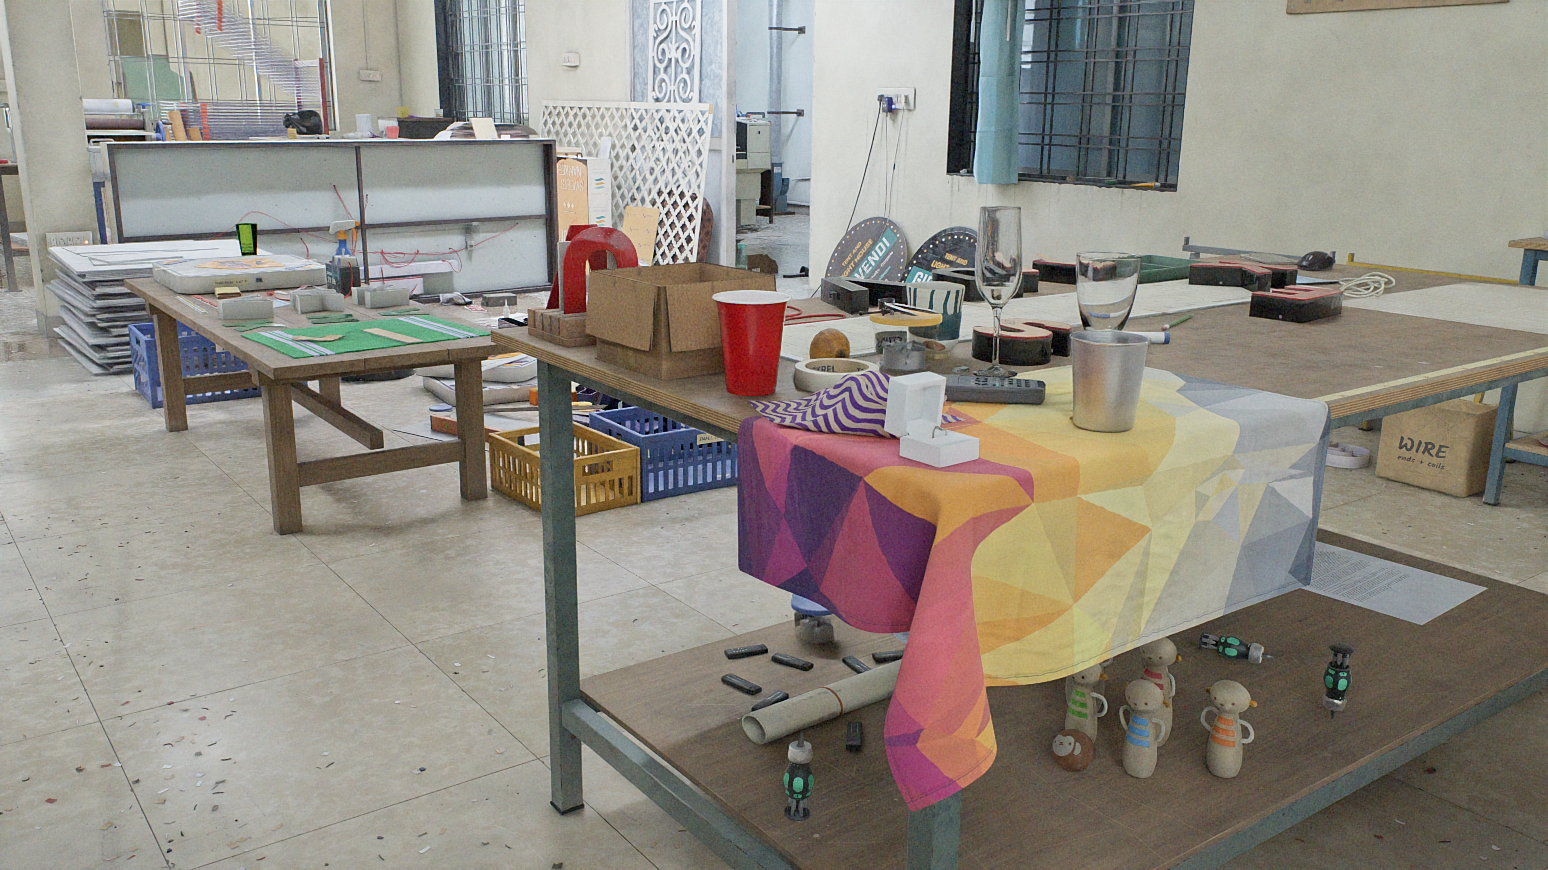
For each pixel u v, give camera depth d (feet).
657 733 6.329
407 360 10.759
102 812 6.859
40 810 6.874
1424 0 14.155
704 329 5.285
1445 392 5.913
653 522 11.619
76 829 6.701
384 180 22.941
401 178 23.147
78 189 19.639
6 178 33.216
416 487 12.562
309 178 22.037
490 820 6.816
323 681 8.400
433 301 23.682
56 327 19.822
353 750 7.525
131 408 15.528
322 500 12.124
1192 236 16.992
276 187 21.693
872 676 6.669
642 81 27.769
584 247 6.044
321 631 9.178
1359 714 6.638
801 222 40.246
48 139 19.271
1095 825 5.580
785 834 5.476
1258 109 15.973
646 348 5.220
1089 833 5.518
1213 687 5.956
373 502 12.084
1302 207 15.680
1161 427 4.595
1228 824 5.606
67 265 17.438
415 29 37.197
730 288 5.354
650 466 13.325
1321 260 9.006
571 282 6.041
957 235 20.382
